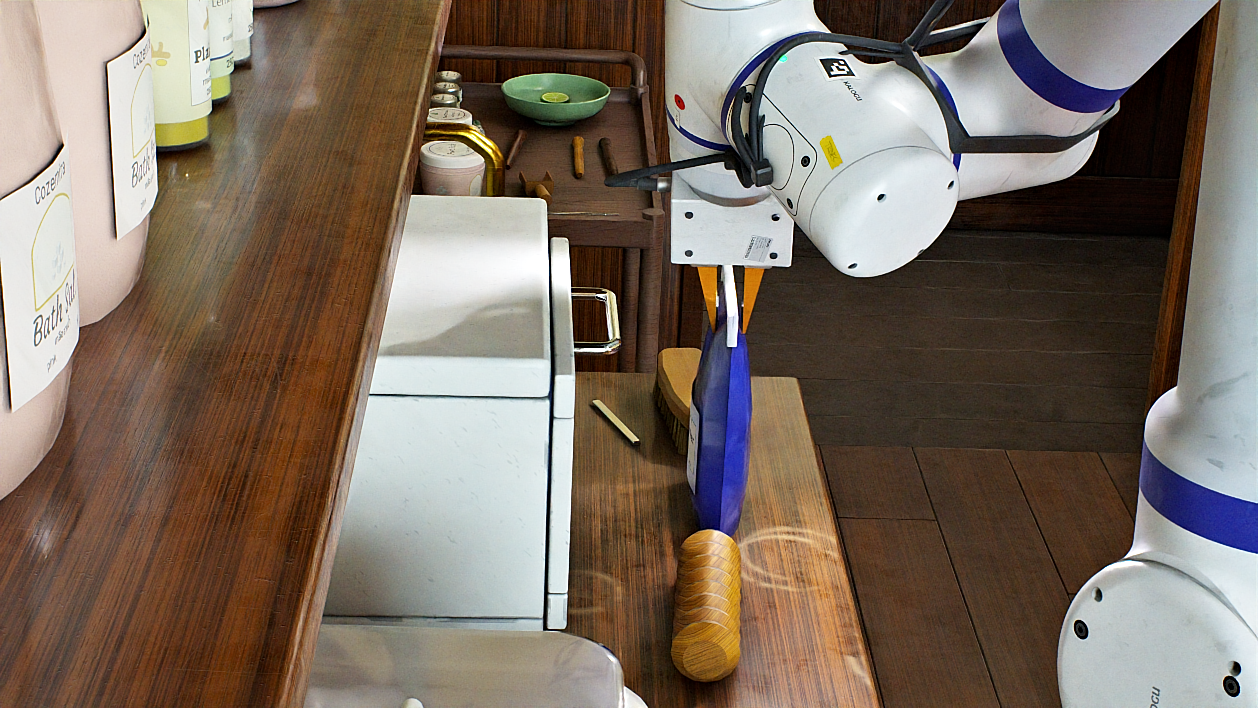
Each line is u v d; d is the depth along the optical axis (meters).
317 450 0.786
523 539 1.519
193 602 0.680
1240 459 1.055
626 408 1.964
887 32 4.872
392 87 1.229
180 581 0.692
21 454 0.743
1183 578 1.084
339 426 0.806
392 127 1.157
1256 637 1.057
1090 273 4.819
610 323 1.596
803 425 1.946
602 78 3.559
